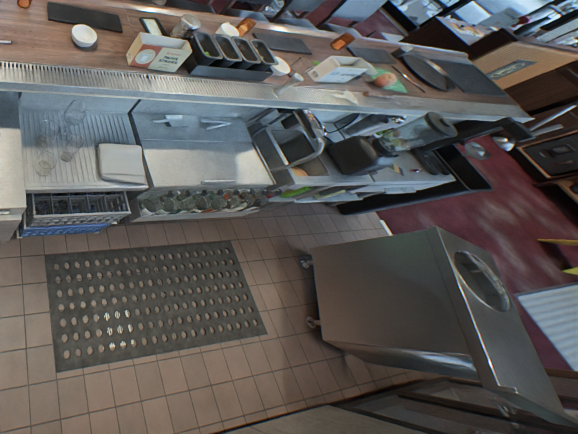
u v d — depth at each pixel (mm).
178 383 1623
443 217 2818
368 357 1738
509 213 3085
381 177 1733
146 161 1384
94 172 1299
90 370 1562
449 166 1948
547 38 2624
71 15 1315
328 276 1948
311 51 1676
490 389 1196
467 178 2032
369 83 1641
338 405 1651
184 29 1347
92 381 1539
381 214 2648
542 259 2834
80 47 1237
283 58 1567
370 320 1644
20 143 1177
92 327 1658
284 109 1475
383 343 1552
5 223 1154
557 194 3484
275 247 2215
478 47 2681
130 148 1363
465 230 2795
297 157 1813
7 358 1508
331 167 1677
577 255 2987
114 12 1426
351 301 1767
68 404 1469
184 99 1271
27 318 1617
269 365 1779
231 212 1543
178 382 1626
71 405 1470
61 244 1864
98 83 1158
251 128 1801
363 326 1661
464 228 2806
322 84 1523
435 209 2850
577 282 2779
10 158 1133
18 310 1627
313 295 2084
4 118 1220
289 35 1714
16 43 1162
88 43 1190
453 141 1803
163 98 1247
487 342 1271
